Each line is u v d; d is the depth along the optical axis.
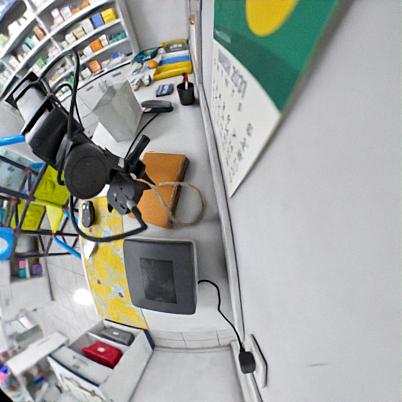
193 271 0.246
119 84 0.312
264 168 0.107
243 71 0.081
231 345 0.782
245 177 0.154
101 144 0.454
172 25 0.605
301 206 0.064
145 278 0.210
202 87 0.432
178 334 0.879
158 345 0.792
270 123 0.072
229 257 0.279
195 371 0.466
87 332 0.453
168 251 0.229
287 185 0.076
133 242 0.230
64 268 0.966
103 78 0.733
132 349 0.485
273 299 0.092
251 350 0.110
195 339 0.863
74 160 0.084
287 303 0.067
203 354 0.712
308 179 0.055
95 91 0.825
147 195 0.365
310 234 0.055
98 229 0.357
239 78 0.094
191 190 0.401
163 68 0.607
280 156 0.079
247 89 0.087
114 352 0.384
